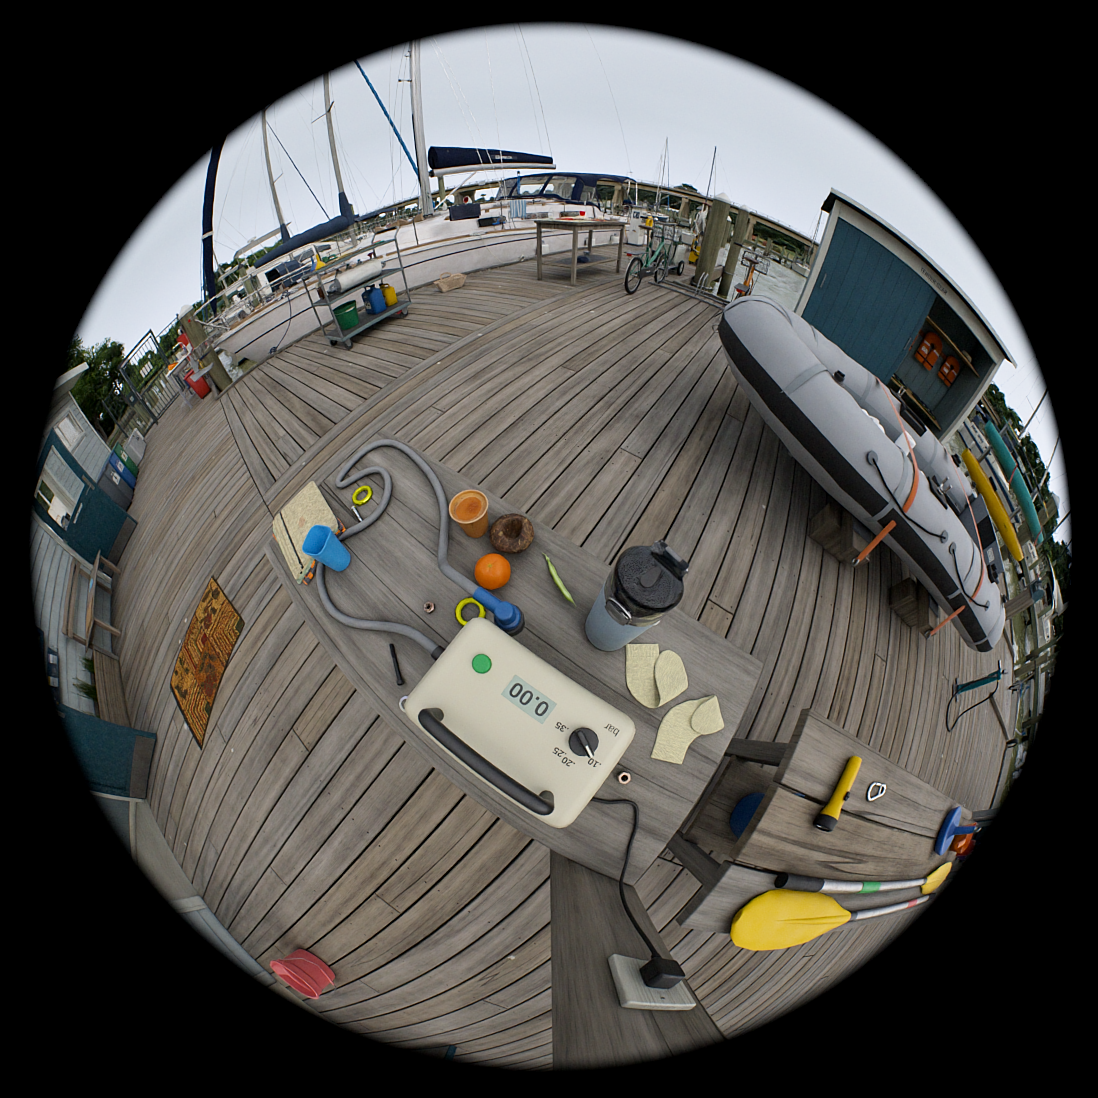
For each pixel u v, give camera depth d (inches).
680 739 16.64
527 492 55.82
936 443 34.89
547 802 9.43
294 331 109.08
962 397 39.19
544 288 113.39
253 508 55.42
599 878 11.80
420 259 119.80
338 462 60.72
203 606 42.46
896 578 46.90
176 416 101.40
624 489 56.33
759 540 51.77
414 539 23.46
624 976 3.06
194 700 31.98
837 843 9.17
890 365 64.41
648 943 4.95
